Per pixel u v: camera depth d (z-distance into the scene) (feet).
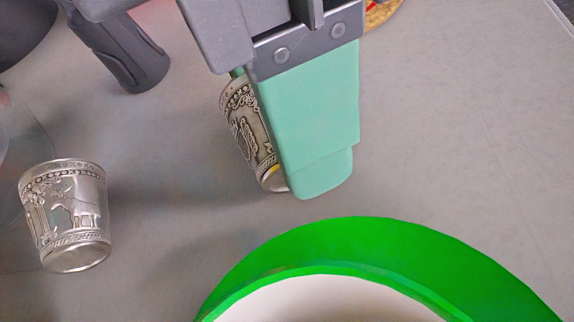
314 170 0.419
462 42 0.573
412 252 0.401
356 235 0.429
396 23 0.643
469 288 0.366
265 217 0.540
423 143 0.510
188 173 0.638
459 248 0.378
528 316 0.332
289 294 0.279
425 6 0.639
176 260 0.557
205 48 0.205
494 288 0.354
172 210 0.609
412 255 0.400
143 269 0.570
